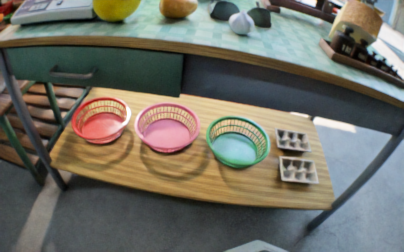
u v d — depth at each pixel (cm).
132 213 93.3
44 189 92.7
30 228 76.7
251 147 98.2
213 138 97.6
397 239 83.9
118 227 87.5
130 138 94.9
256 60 39.1
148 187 79.8
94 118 100.2
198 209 98.6
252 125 99.4
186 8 43.5
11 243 67.6
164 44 39.0
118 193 99.2
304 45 46.0
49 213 84.8
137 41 39.0
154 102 112.9
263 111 117.3
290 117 116.6
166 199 100.4
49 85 90.8
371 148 139.0
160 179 82.8
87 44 39.9
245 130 105.8
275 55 39.0
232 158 92.9
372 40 39.2
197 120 95.9
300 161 91.7
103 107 106.6
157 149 92.0
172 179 83.4
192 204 100.1
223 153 94.3
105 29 40.5
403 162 131.7
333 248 85.9
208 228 92.5
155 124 101.8
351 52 45.1
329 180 89.1
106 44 39.8
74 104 119.5
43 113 109.2
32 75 46.6
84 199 93.9
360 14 37.9
